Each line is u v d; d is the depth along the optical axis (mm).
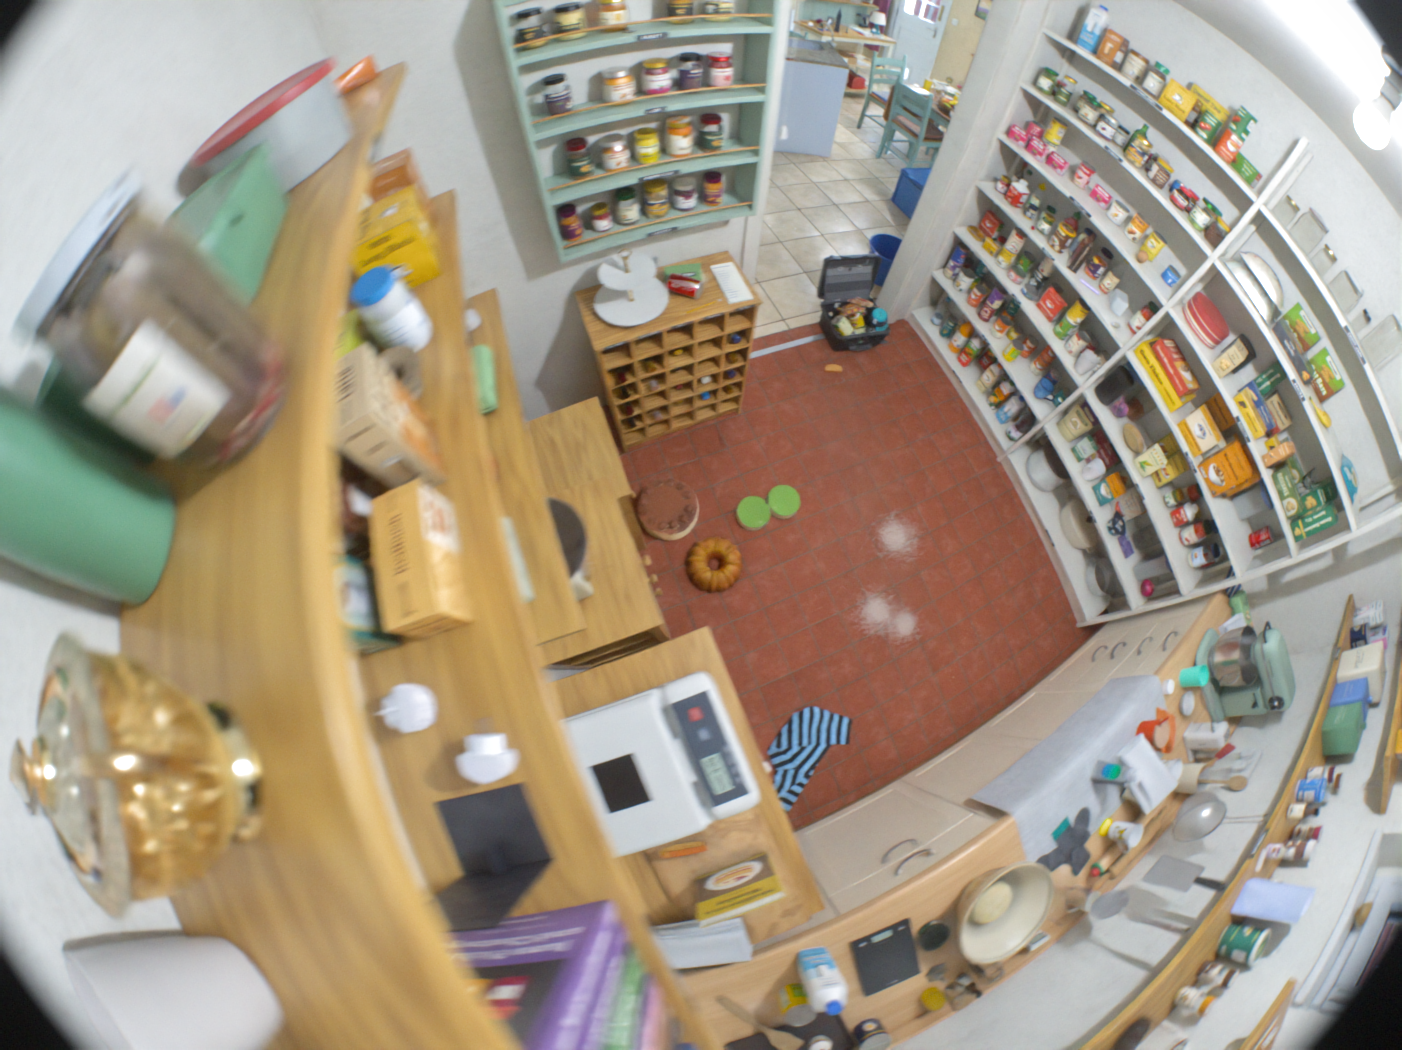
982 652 1864
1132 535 1597
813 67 2484
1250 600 982
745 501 2077
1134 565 1551
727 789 691
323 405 195
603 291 1530
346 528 393
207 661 135
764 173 1339
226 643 140
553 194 1071
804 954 728
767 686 1839
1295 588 740
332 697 138
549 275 1458
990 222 1765
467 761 355
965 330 2179
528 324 1624
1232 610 983
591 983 213
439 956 106
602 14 673
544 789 380
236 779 109
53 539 72
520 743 396
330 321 215
